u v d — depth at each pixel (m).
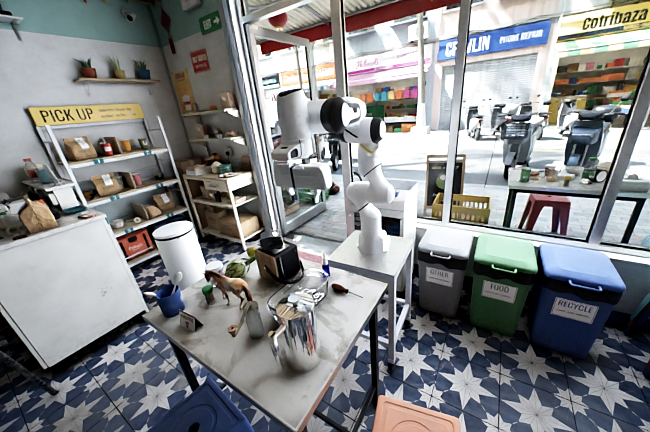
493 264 1.468
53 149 2.365
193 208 3.171
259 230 3.100
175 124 3.230
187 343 0.858
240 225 2.871
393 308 1.290
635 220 1.729
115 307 1.850
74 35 2.377
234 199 2.807
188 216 3.241
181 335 0.893
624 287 1.209
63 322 1.621
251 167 2.862
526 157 4.398
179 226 2.186
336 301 0.983
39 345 1.542
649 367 1.300
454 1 2.788
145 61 2.872
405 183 1.881
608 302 1.250
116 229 2.641
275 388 0.693
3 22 2.033
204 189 3.012
